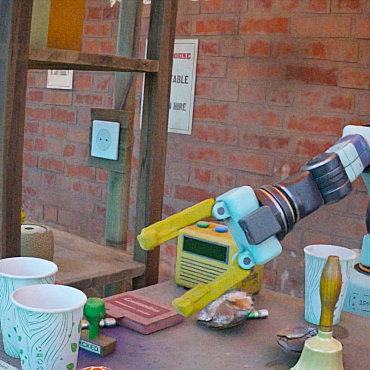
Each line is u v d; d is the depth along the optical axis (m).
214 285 0.656
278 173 2.265
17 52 0.783
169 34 1.022
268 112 2.278
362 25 2.020
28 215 3.261
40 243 0.934
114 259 1.073
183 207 2.559
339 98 2.095
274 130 2.268
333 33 2.091
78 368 0.671
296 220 0.694
